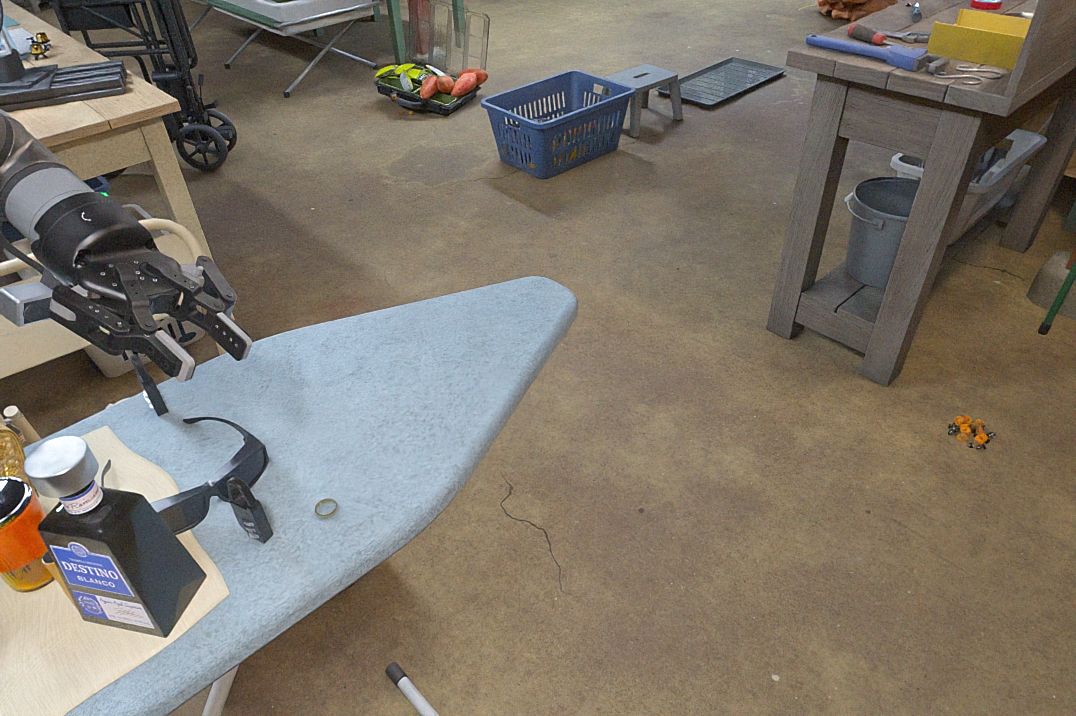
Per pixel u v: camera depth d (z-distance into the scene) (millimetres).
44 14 6006
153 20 5714
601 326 2367
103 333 536
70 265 550
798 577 1615
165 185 1894
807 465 1870
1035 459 1856
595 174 3253
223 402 816
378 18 5425
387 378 838
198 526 680
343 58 4747
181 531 671
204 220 3050
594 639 1519
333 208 3091
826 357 2203
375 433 768
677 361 2214
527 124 3042
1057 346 2202
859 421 1986
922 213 1786
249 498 629
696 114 3762
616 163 3335
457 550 1706
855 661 1461
